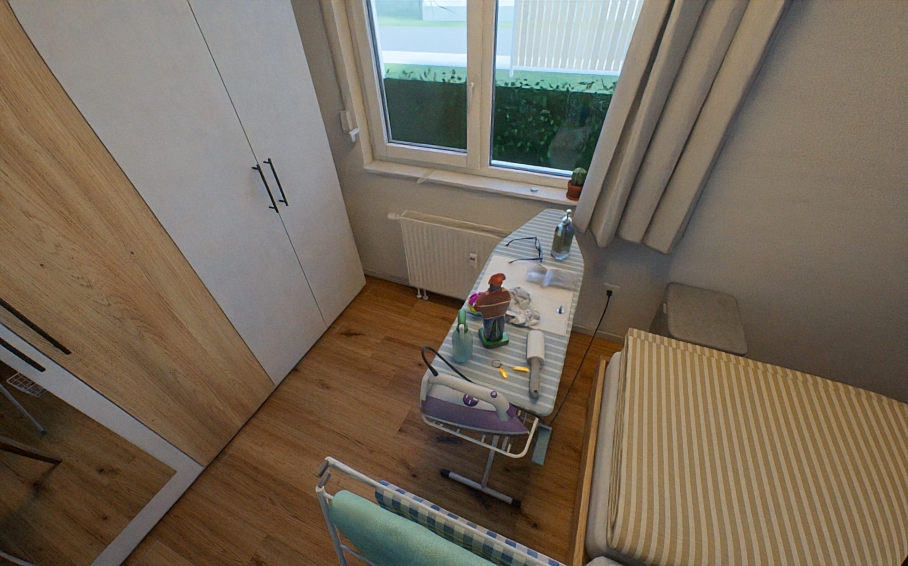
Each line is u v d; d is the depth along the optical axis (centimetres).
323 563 141.4
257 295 167.7
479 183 186.1
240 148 141.9
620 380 140.5
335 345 223.9
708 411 120.3
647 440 113.4
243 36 132.5
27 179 91.3
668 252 153.2
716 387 126.6
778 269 155.0
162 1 108.1
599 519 109.3
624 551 96.9
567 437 175.9
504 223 195.9
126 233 113.4
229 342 159.4
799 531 94.8
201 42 120.2
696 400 123.3
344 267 227.1
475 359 108.8
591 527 112.6
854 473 104.6
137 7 103.1
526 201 181.9
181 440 149.1
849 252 140.6
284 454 174.0
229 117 134.8
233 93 134.1
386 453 172.9
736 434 114.2
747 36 103.1
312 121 173.0
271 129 152.9
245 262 157.1
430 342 223.5
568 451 170.8
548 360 107.6
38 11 85.8
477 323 119.6
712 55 109.6
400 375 206.1
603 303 204.7
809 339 170.2
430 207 209.0
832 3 102.4
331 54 170.2
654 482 104.3
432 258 218.8
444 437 178.0
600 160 145.0
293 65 155.4
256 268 163.4
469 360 108.6
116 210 109.6
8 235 90.5
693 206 141.9
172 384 139.5
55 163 95.2
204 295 142.8
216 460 172.8
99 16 96.3
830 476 104.3
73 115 96.2
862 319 155.0
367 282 267.8
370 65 174.7
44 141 92.4
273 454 174.1
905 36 100.0
